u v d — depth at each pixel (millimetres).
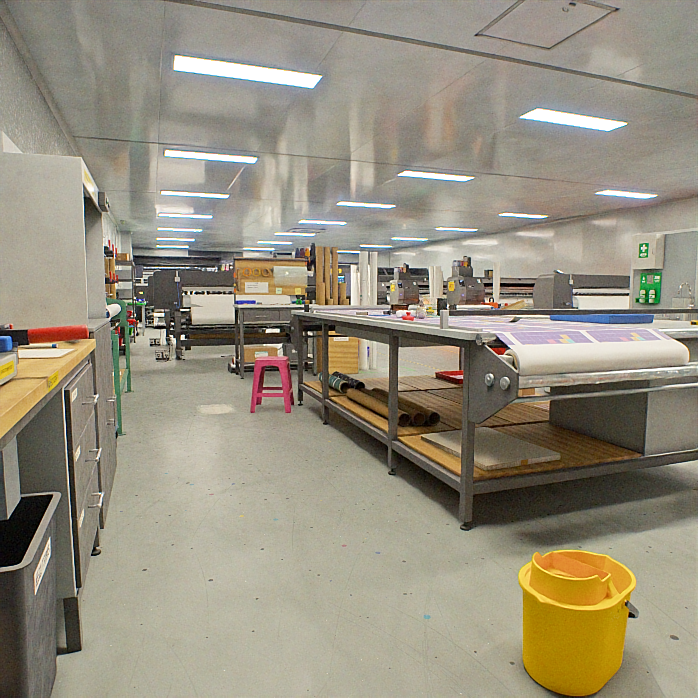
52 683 1380
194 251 22283
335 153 6996
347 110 5339
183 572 1996
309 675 1454
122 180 8645
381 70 4367
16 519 1407
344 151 6896
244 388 5904
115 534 2306
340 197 10215
